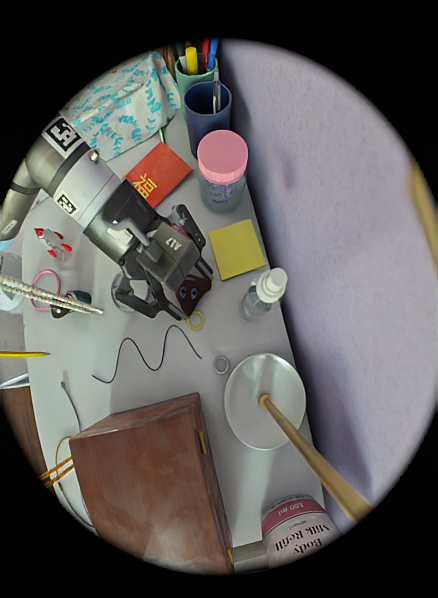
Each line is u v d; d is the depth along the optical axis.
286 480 0.293
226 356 0.320
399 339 0.132
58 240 0.321
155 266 0.179
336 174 0.160
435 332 0.101
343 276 0.184
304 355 0.314
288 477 0.294
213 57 0.273
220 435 0.303
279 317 0.329
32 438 0.970
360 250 0.155
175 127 0.383
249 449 0.300
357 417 0.200
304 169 0.204
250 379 0.308
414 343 0.119
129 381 0.314
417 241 0.104
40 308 0.324
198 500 0.201
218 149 0.276
